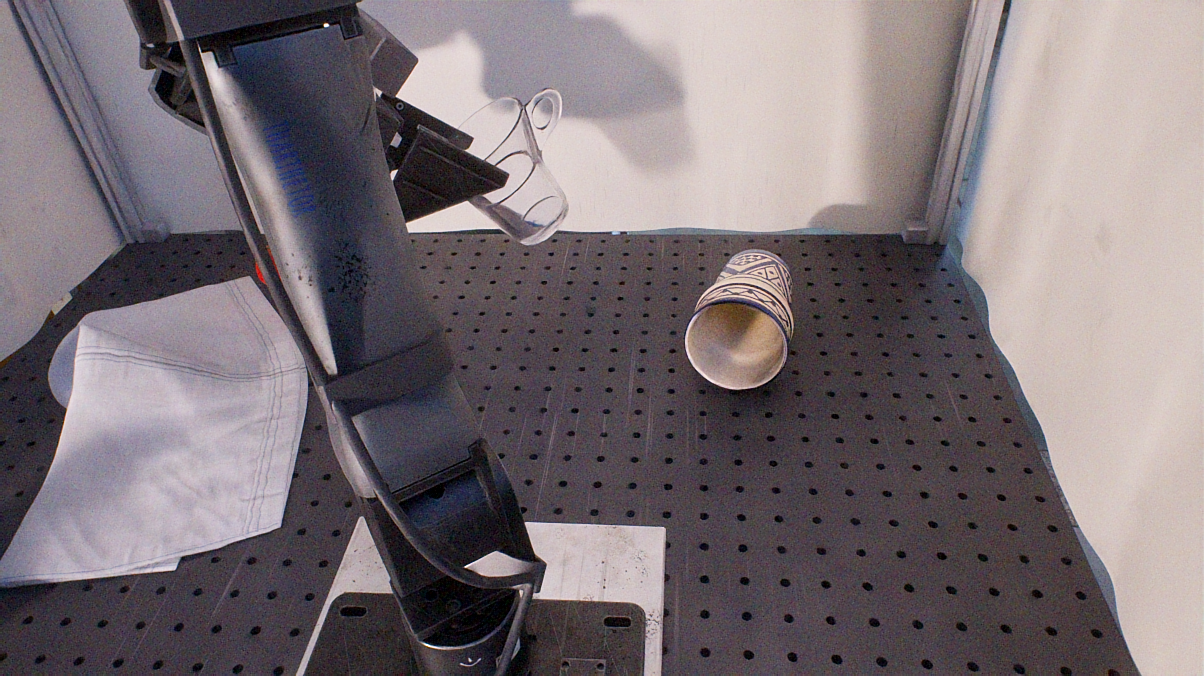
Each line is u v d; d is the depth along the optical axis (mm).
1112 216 518
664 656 488
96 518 583
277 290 314
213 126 286
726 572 531
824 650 486
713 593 520
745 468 600
